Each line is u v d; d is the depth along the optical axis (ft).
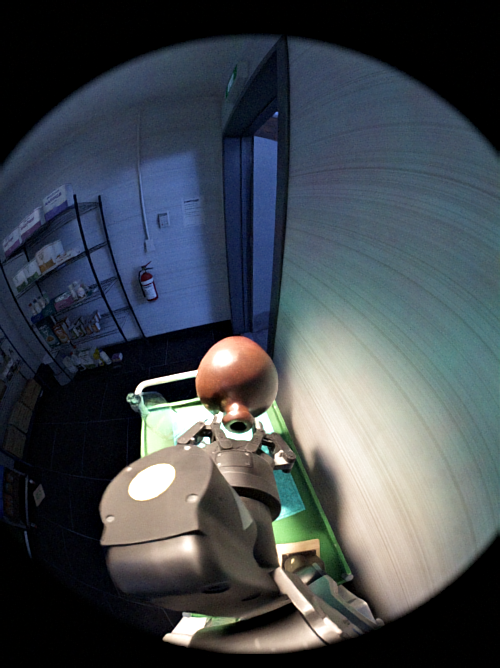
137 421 4.095
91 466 2.704
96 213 2.726
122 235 3.611
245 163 2.927
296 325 1.707
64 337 3.531
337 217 0.796
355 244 0.756
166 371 5.530
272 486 0.335
